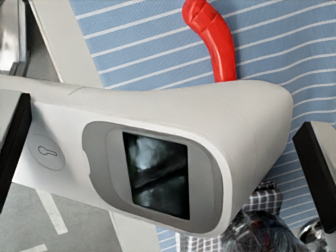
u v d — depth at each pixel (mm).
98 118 89
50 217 1719
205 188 88
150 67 419
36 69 1323
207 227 95
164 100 92
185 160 86
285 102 102
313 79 481
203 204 91
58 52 386
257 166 94
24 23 1102
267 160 100
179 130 80
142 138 88
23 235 1740
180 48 415
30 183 120
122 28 387
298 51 453
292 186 591
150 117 85
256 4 408
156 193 97
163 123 82
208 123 82
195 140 79
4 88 103
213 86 100
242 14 411
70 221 1764
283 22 428
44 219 1718
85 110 90
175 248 608
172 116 84
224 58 388
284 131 106
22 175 119
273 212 494
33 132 103
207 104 89
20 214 1667
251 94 97
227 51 385
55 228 1764
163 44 407
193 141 80
